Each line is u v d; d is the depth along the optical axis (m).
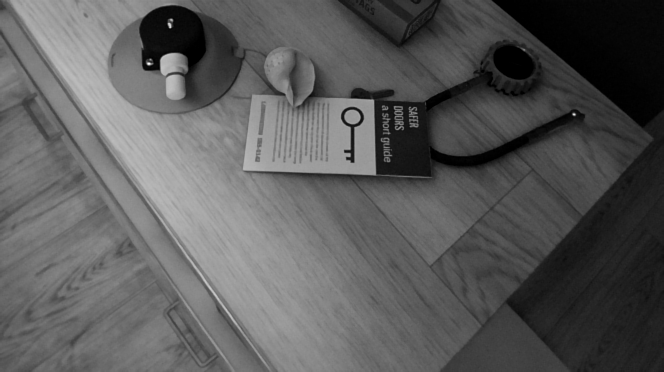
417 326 0.572
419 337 0.567
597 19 0.886
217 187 0.620
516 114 0.733
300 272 0.584
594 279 1.599
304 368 0.536
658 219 1.735
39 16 0.707
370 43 0.762
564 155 0.710
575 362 1.466
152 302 1.397
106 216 1.494
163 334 1.362
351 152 0.654
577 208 0.672
